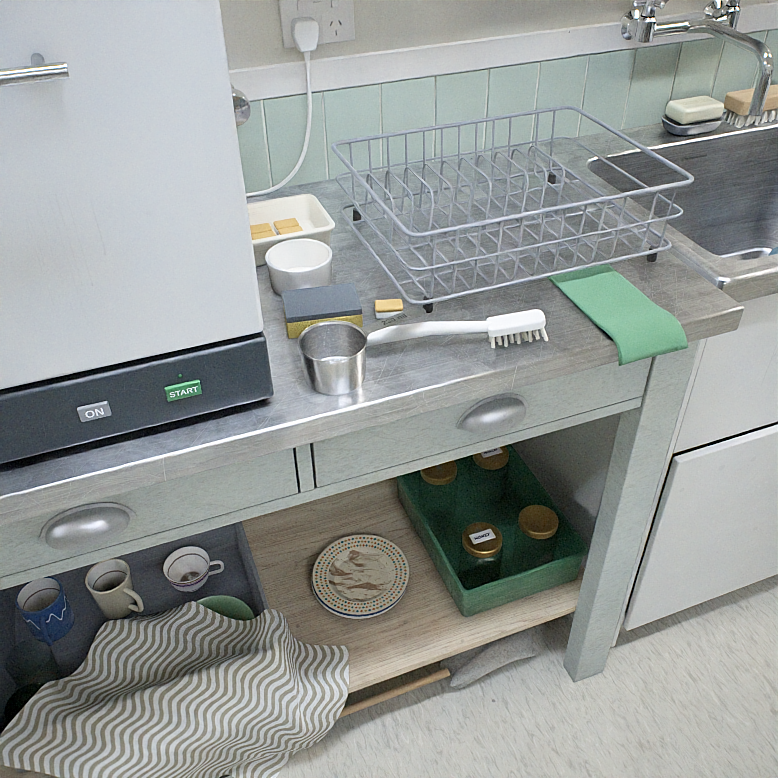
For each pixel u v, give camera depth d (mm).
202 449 826
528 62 1354
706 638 1657
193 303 759
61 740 1208
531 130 1439
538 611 1480
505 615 1474
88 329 735
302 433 865
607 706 1541
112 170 657
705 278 1100
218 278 753
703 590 1605
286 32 1174
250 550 1464
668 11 1401
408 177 1350
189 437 835
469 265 1112
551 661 1619
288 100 1242
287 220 1185
